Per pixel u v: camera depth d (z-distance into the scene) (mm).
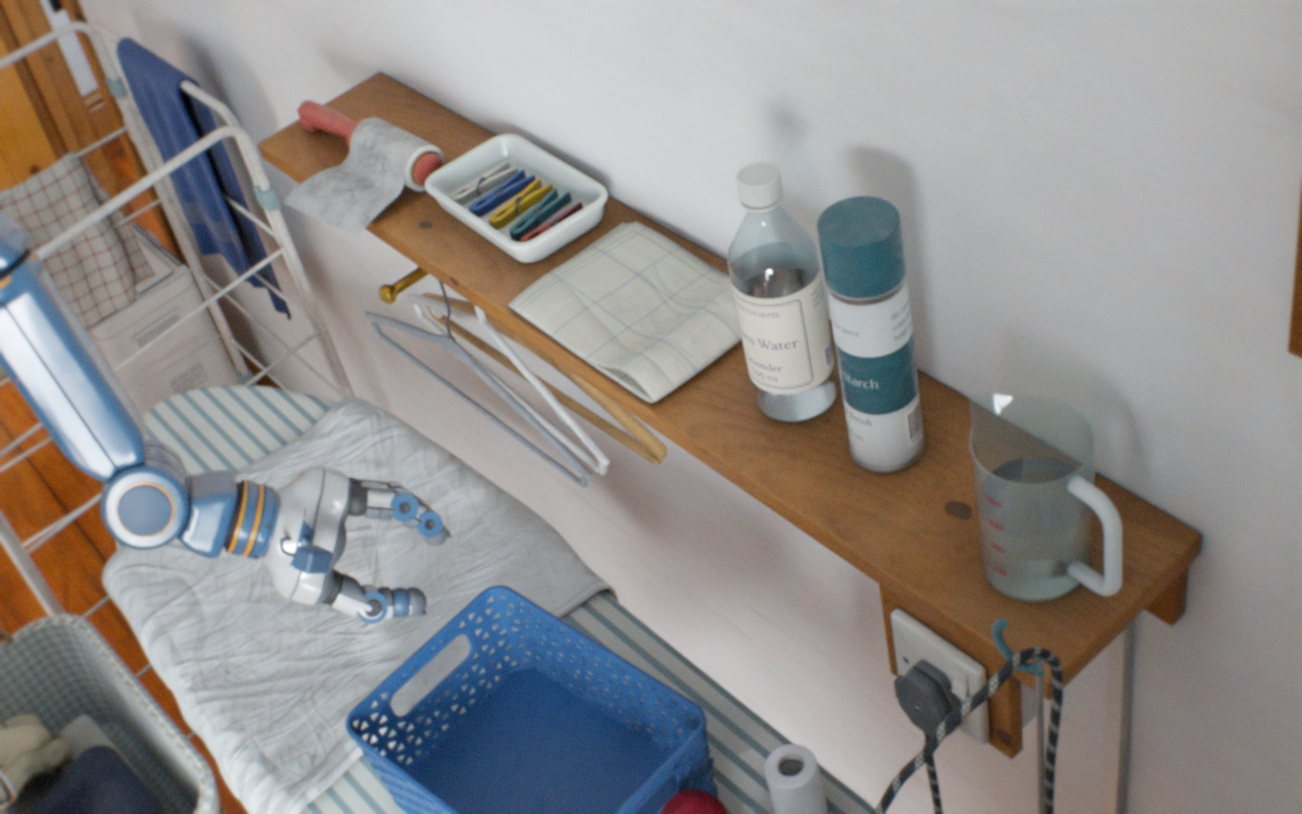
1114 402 1089
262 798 1471
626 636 1540
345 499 1238
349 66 1856
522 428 2094
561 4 1379
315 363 2772
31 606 2988
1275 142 841
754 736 1428
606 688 1429
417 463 1767
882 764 1783
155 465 1177
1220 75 845
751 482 1208
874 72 1092
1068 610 1061
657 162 1407
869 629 1609
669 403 1286
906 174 1131
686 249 1430
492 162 1576
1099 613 1054
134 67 2239
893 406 1141
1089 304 1051
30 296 1106
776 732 1430
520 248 1430
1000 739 1123
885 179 1155
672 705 1352
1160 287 985
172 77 2145
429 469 1755
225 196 2289
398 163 1559
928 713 1120
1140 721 1293
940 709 1110
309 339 2251
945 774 1663
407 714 1432
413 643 1580
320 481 1241
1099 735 1361
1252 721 1163
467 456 2360
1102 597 1064
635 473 1869
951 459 1184
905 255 1190
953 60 1019
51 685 2055
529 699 1496
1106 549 990
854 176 1184
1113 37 894
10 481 3283
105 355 2797
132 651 2852
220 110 2054
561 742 1452
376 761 1362
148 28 2453
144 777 2046
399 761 1443
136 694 1892
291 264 2200
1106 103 931
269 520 1219
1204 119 874
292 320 2733
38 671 2035
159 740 1915
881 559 1126
